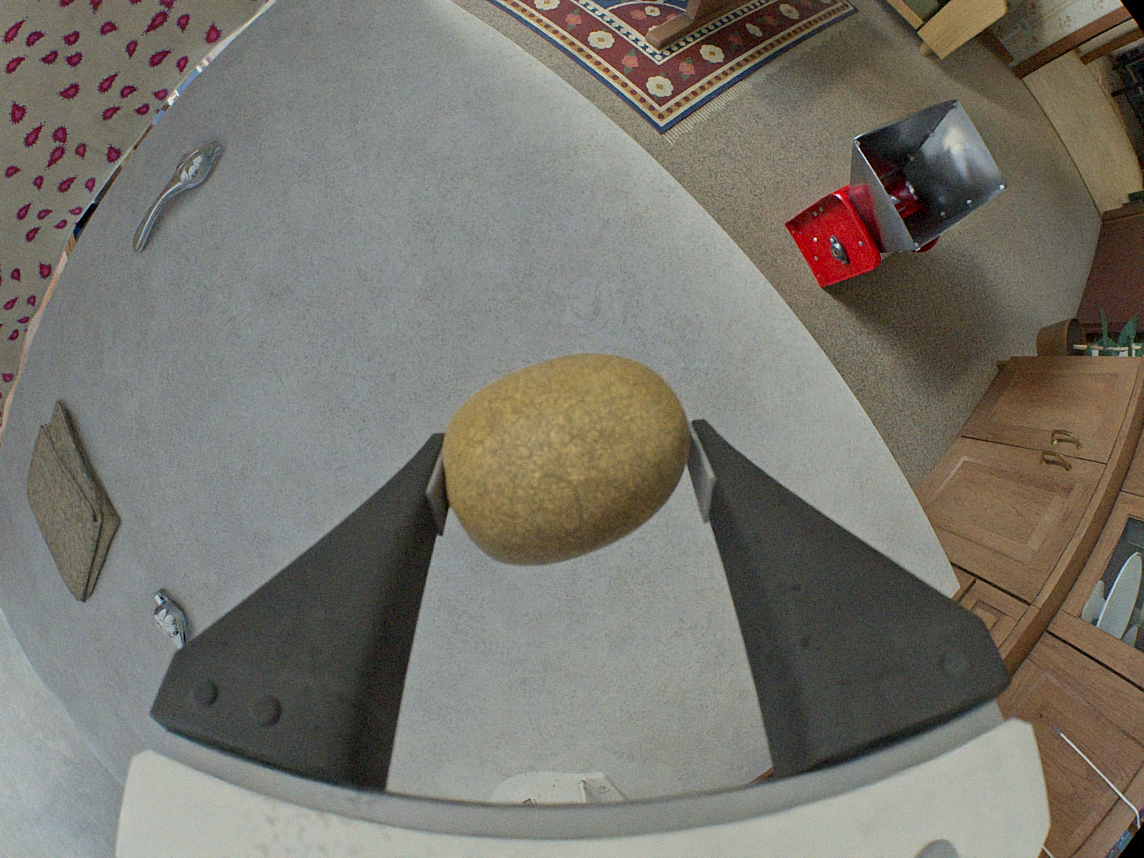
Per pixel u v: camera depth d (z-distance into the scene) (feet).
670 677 1.524
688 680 1.525
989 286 3.936
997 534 2.628
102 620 1.546
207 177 1.365
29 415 1.453
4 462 1.480
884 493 1.463
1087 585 1.678
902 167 2.887
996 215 3.845
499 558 0.293
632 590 1.493
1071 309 3.922
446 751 1.561
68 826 1.636
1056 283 3.896
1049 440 2.607
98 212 1.364
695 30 3.708
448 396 1.440
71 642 1.575
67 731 2.747
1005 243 3.876
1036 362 3.265
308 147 1.362
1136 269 2.676
